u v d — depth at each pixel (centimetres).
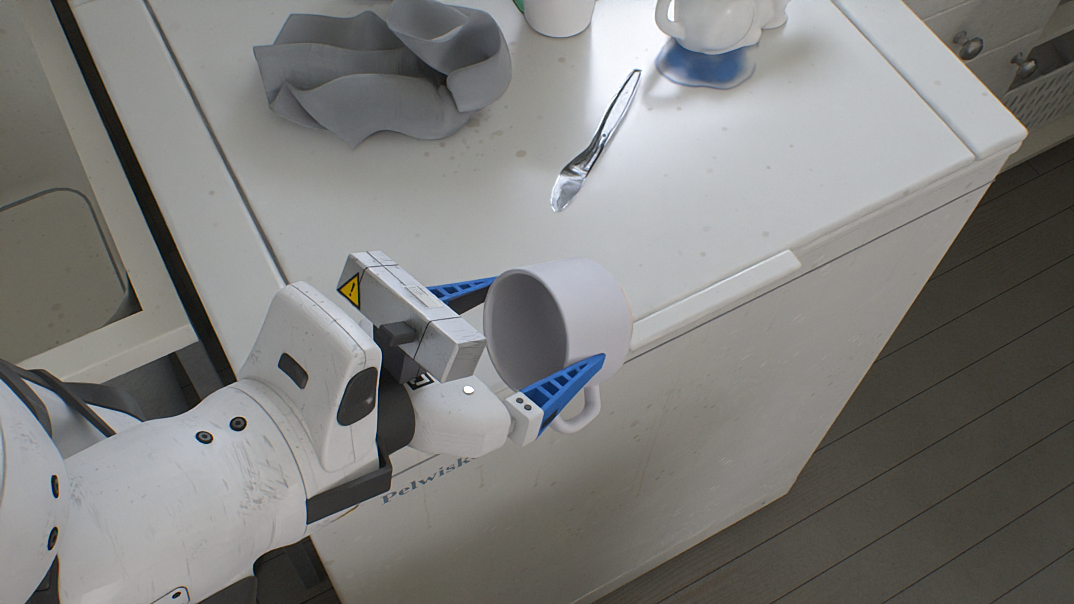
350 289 58.0
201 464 49.0
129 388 94.4
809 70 94.3
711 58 94.5
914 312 190.2
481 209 85.1
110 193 92.0
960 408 180.9
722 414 114.2
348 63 89.4
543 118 90.2
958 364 185.2
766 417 124.8
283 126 88.6
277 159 86.8
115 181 92.6
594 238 84.2
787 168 88.6
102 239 126.5
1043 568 167.1
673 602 162.2
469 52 86.7
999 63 150.4
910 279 110.2
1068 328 189.9
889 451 176.3
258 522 50.8
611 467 108.9
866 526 169.5
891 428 178.5
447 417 58.6
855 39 96.5
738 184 87.5
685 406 105.2
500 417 59.6
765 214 86.1
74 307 122.4
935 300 191.7
